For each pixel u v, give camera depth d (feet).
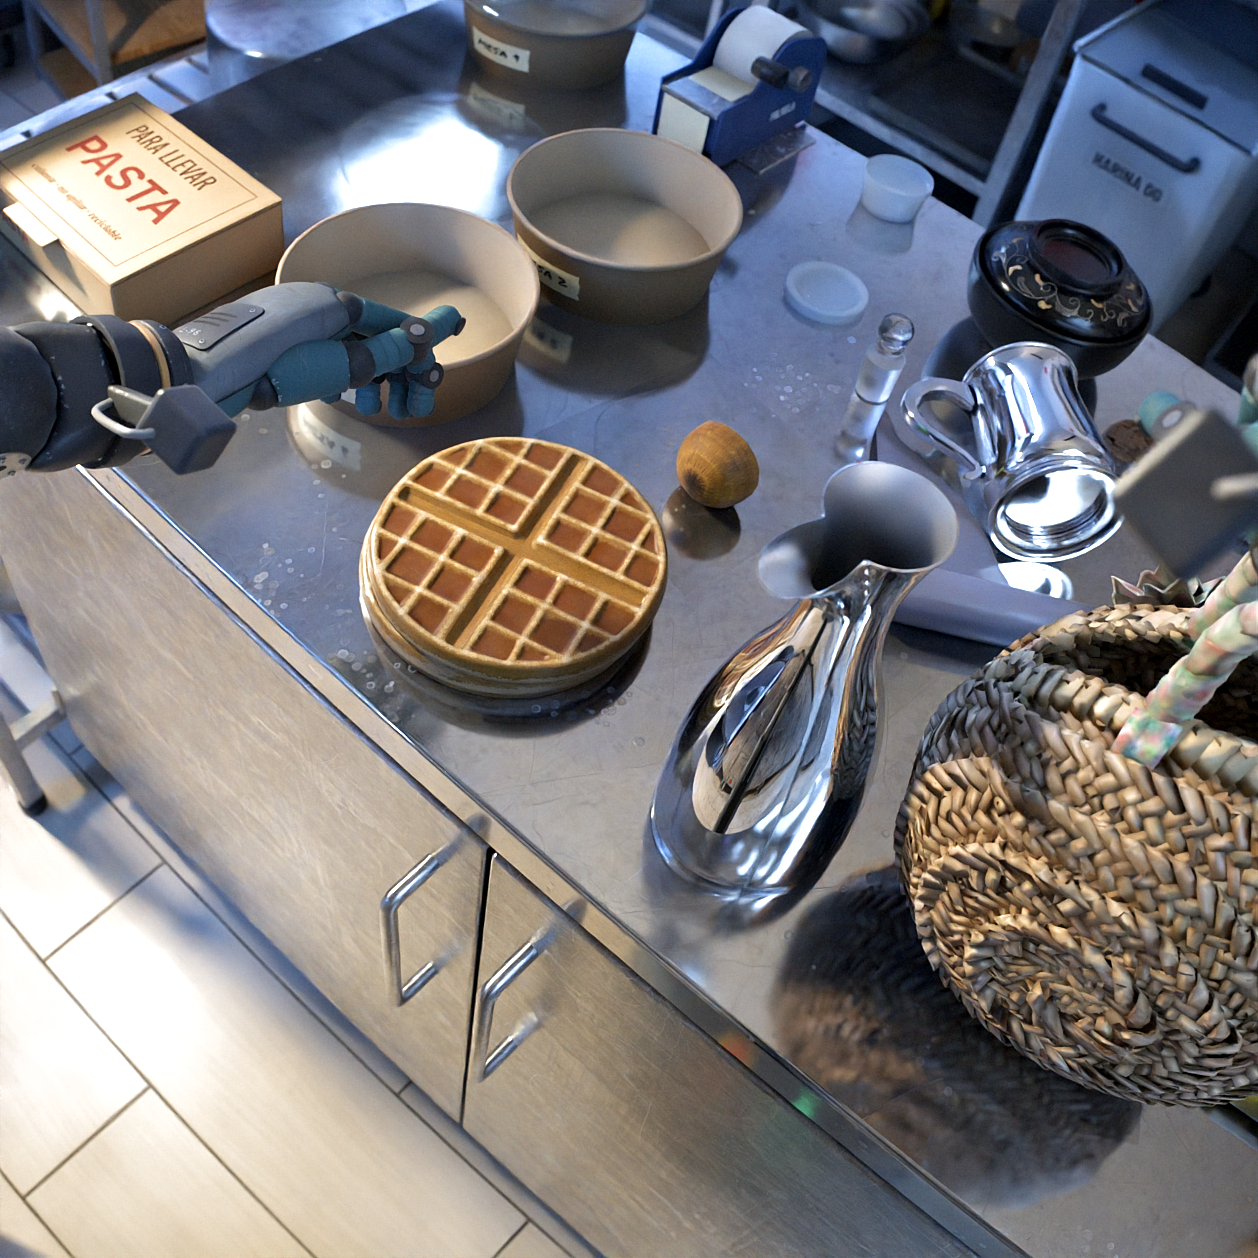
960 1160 1.943
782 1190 2.373
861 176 3.551
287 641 2.392
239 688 2.776
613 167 3.206
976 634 2.518
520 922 2.418
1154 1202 1.931
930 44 8.762
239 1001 4.723
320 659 2.339
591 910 2.153
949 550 1.615
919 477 1.678
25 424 1.483
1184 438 0.667
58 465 1.581
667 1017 2.203
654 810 2.216
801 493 2.760
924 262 3.343
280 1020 4.706
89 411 1.579
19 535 3.471
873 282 3.252
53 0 7.318
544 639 2.287
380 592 2.296
